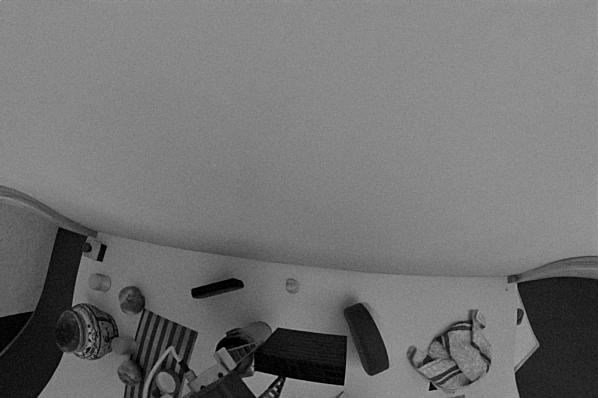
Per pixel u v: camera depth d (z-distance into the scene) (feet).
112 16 0.211
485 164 0.435
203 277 2.224
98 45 0.253
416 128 0.381
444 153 0.430
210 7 0.226
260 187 0.688
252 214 0.937
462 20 0.192
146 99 0.381
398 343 1.896
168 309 2.082
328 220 0.894
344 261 1.754
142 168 0.656
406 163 0.483
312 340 0.970
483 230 0.807
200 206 0.926
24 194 1.395
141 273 2.242
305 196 0.710
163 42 0.271
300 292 2.144
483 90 0.276
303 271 2.231
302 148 0.483
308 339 0.980
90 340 1.500
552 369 3.232
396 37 0.241
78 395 1.566
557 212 0.560
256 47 0.280
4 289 3.585
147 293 2.149
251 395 0.469
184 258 2.313
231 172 0.620
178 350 1.897
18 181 1.042
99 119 0.436
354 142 0.443
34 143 0.539
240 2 0.222
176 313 2.066
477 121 0.334
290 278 2.205
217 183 0.697
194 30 0.256
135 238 2.265
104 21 0.215
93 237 2.430
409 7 0.201
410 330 1.940
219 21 0.245
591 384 3.156
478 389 1.547
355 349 1.832
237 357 0.794
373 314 1.630
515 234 0.813
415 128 0.382
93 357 1.480
